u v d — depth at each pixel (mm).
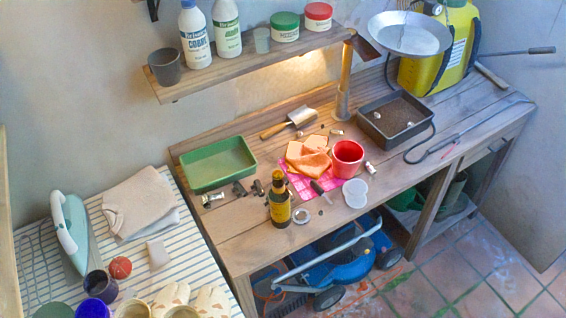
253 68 1108
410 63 1551
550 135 1624
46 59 952
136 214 1194
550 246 1824
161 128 1306
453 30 1390
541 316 1788
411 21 1320
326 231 1221
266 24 1251
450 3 1375
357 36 1279
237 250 1174
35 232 1192
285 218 1184
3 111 966
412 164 1383
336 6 1355
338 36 1195
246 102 1430
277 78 1432
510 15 1580
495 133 1485
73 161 1196
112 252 1147
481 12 1714
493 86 1680
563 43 1402
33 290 1053
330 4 1334
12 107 975
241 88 1376
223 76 1072
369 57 1240
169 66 991
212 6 1035
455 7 1381
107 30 998
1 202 780
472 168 2174
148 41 1084
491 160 2018
